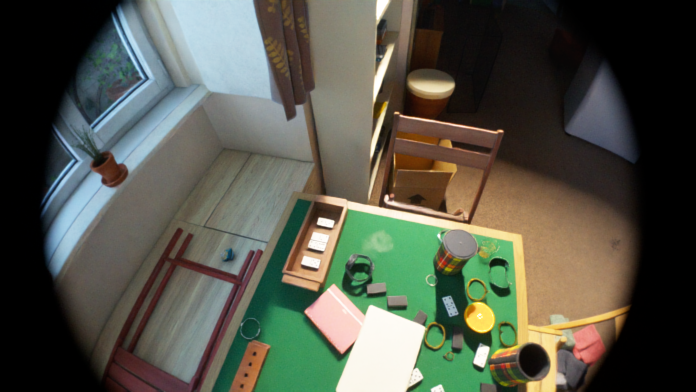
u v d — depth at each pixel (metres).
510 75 2.678
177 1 0.754
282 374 0.585
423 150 1.042
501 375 0.526
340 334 0.624
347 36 0.866
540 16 4.013
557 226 1.575
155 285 1.004
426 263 0.731
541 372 0.469
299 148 1.317
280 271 0.737
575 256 1.446
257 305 0.684
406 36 1.596
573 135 2.082
